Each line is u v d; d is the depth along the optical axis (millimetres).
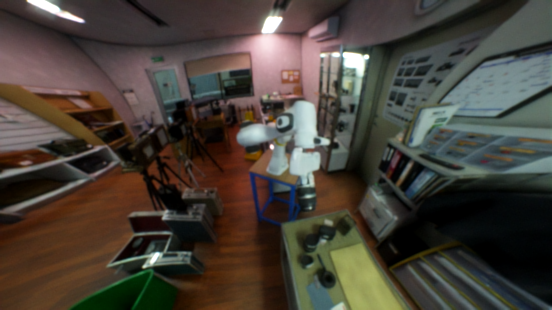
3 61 2461
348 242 700
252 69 3881
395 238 1225
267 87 4222
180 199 1937
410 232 1277
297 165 496
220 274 1286
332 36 2024
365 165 2299
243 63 3800
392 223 1131
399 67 1406
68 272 1434
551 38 778
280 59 3807
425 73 1218
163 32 2334
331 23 1909
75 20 2325
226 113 4493
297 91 4217
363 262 599
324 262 631
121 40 2812
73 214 1995
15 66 2506
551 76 764
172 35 2520
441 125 945
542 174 777
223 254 1473
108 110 3127
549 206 630
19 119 2335
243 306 1074
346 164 2439
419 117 914
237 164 2882
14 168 2171
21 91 2312
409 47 1316
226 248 1536
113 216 1882
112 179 2620
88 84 3029
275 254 1468
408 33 1134
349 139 2298
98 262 1443
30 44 2672
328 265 616
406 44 1337
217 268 1336
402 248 1323
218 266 1355
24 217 2076
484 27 1029
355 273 567
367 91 1746
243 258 1438
